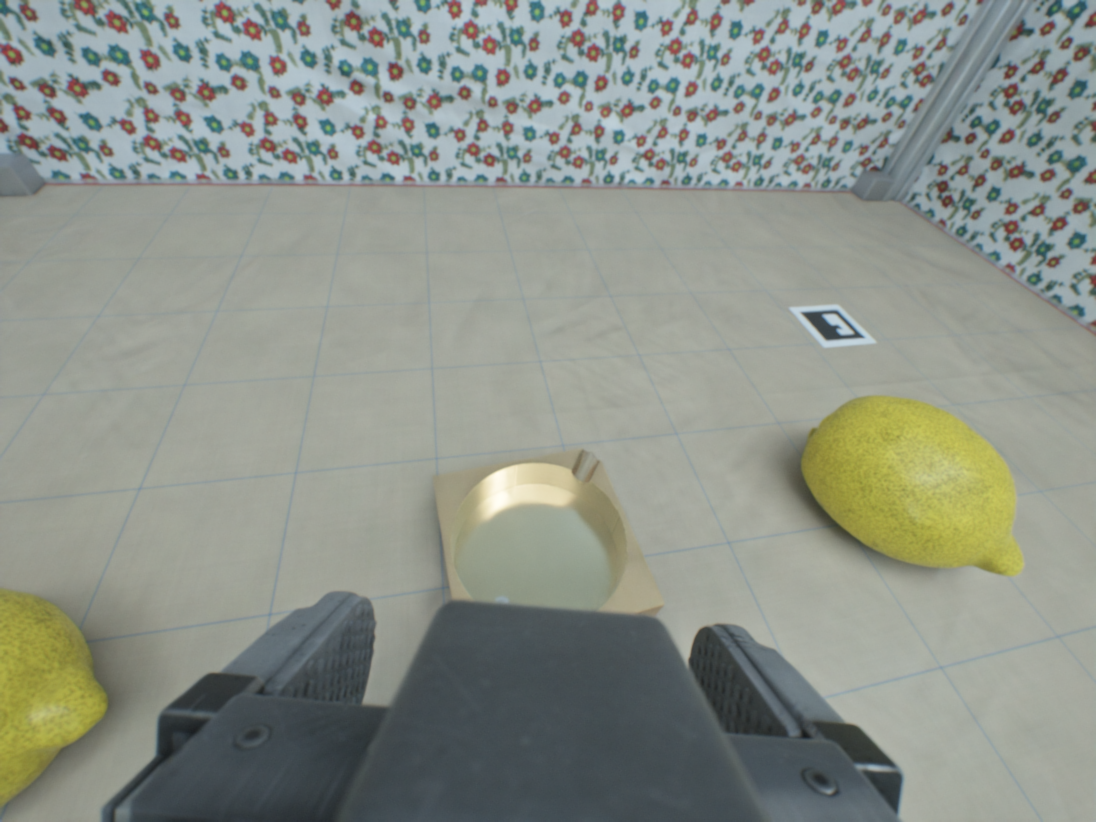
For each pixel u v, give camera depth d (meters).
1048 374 0.363
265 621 0.193
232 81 0.387
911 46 0.470
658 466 0.266
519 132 0.461
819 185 0.572
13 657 0.132
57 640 0.145
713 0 0.410
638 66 0.438
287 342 0.305
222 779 0.055
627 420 0.288
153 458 0.238
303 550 0.214
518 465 0.230
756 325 0.369
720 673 0.113
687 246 0.446
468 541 0.221
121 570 0.200
